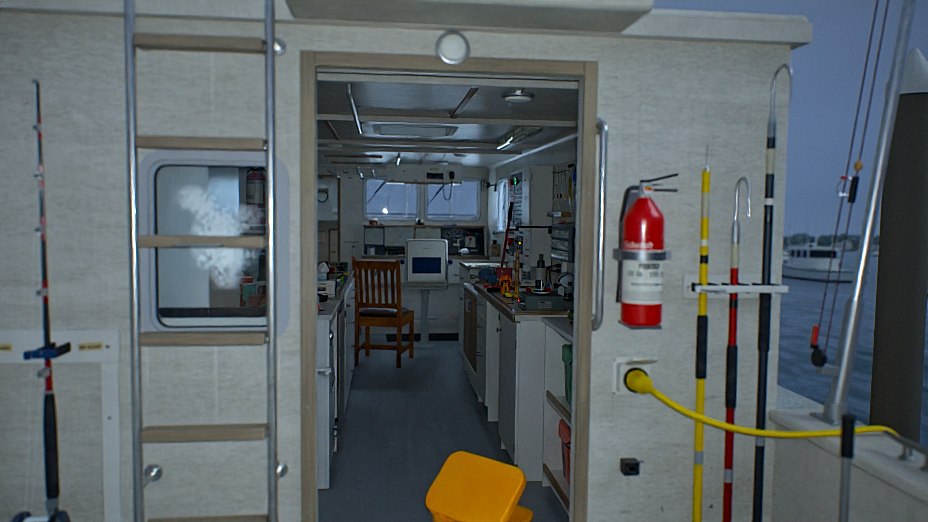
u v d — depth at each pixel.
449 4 1.876
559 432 3.512
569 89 2.939
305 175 2.115
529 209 5.284
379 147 6.074
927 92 4.304
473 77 2.876
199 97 2.078
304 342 2.148
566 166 4.859
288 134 2.115
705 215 2.210
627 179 2.247
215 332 1.997
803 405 2.400
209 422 2.145
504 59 2.161
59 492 2.012
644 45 2.224
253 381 2.152
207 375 2.135
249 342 1.986
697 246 2.289
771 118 2.219
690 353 2.311
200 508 2.159
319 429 3.547
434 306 8.194
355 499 3.442
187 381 2.129
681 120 2.255
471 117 4.092
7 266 2.047
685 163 2.266
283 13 2.042
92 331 2.070
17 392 2.074
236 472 2.164
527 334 3.650
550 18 1.998
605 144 2.157
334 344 4.081
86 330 2.068
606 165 2.165
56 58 2.025
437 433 4.486
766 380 2.271
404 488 3.586
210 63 2.075
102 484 2.120
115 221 2.074
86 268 2.073
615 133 2.232
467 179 8.600
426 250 7.130
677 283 2.290
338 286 4.820
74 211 2.059
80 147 2.049
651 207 2.133
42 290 1.924
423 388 5.627
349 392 5.474
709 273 2.301
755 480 2.299
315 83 2.156
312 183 2.119
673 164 2.261
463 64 2.148
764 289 2.220
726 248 2.302
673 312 2.295
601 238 2.176
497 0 1.859
